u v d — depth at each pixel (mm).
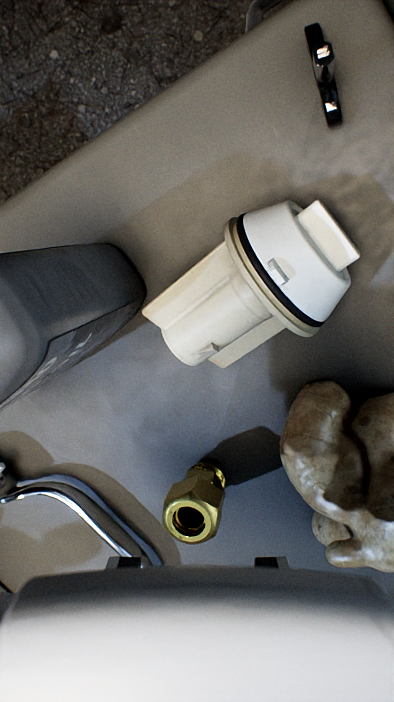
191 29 1003
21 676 77
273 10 966
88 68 1056
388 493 274
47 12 1050
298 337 339
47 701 76
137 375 368
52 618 81
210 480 337
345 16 293
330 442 307
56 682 77
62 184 349
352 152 309
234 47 311
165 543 393
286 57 305
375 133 304
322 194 317
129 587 86
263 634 78
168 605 81
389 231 314
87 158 342
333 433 309
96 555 409
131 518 394
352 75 300
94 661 77
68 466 396
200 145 326
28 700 76
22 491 378
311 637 78
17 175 1139
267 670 76
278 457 360
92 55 1051
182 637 78
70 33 1050
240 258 264
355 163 310
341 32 296
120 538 376
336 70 301
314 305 268
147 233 345
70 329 241
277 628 78
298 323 274
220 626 79
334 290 268
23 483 408
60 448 394
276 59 306
